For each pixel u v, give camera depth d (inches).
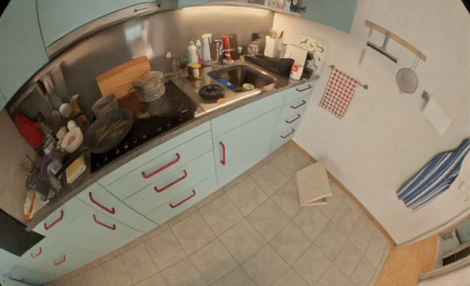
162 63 34.07
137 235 36.70
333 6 24.44
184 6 15.72
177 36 31.17
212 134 30.96
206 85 30.99
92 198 17.64
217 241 43.65
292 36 42.79
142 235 41.76
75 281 20.83
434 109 13.49
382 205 39.80
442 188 14.82
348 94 36.22
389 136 31.41
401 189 29.01
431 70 11.60
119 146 20.60
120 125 23.48
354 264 35.20
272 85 34.37
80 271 25.00
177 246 41.30
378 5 14.47
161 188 31.08
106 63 23.65
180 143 26.68
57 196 13.00
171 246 41.02
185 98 29.17
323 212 50.13
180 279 34.30
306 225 47.25
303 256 40.15
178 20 27.94
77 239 19.41
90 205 19.12
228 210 50.72
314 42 37.91
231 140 36.91
